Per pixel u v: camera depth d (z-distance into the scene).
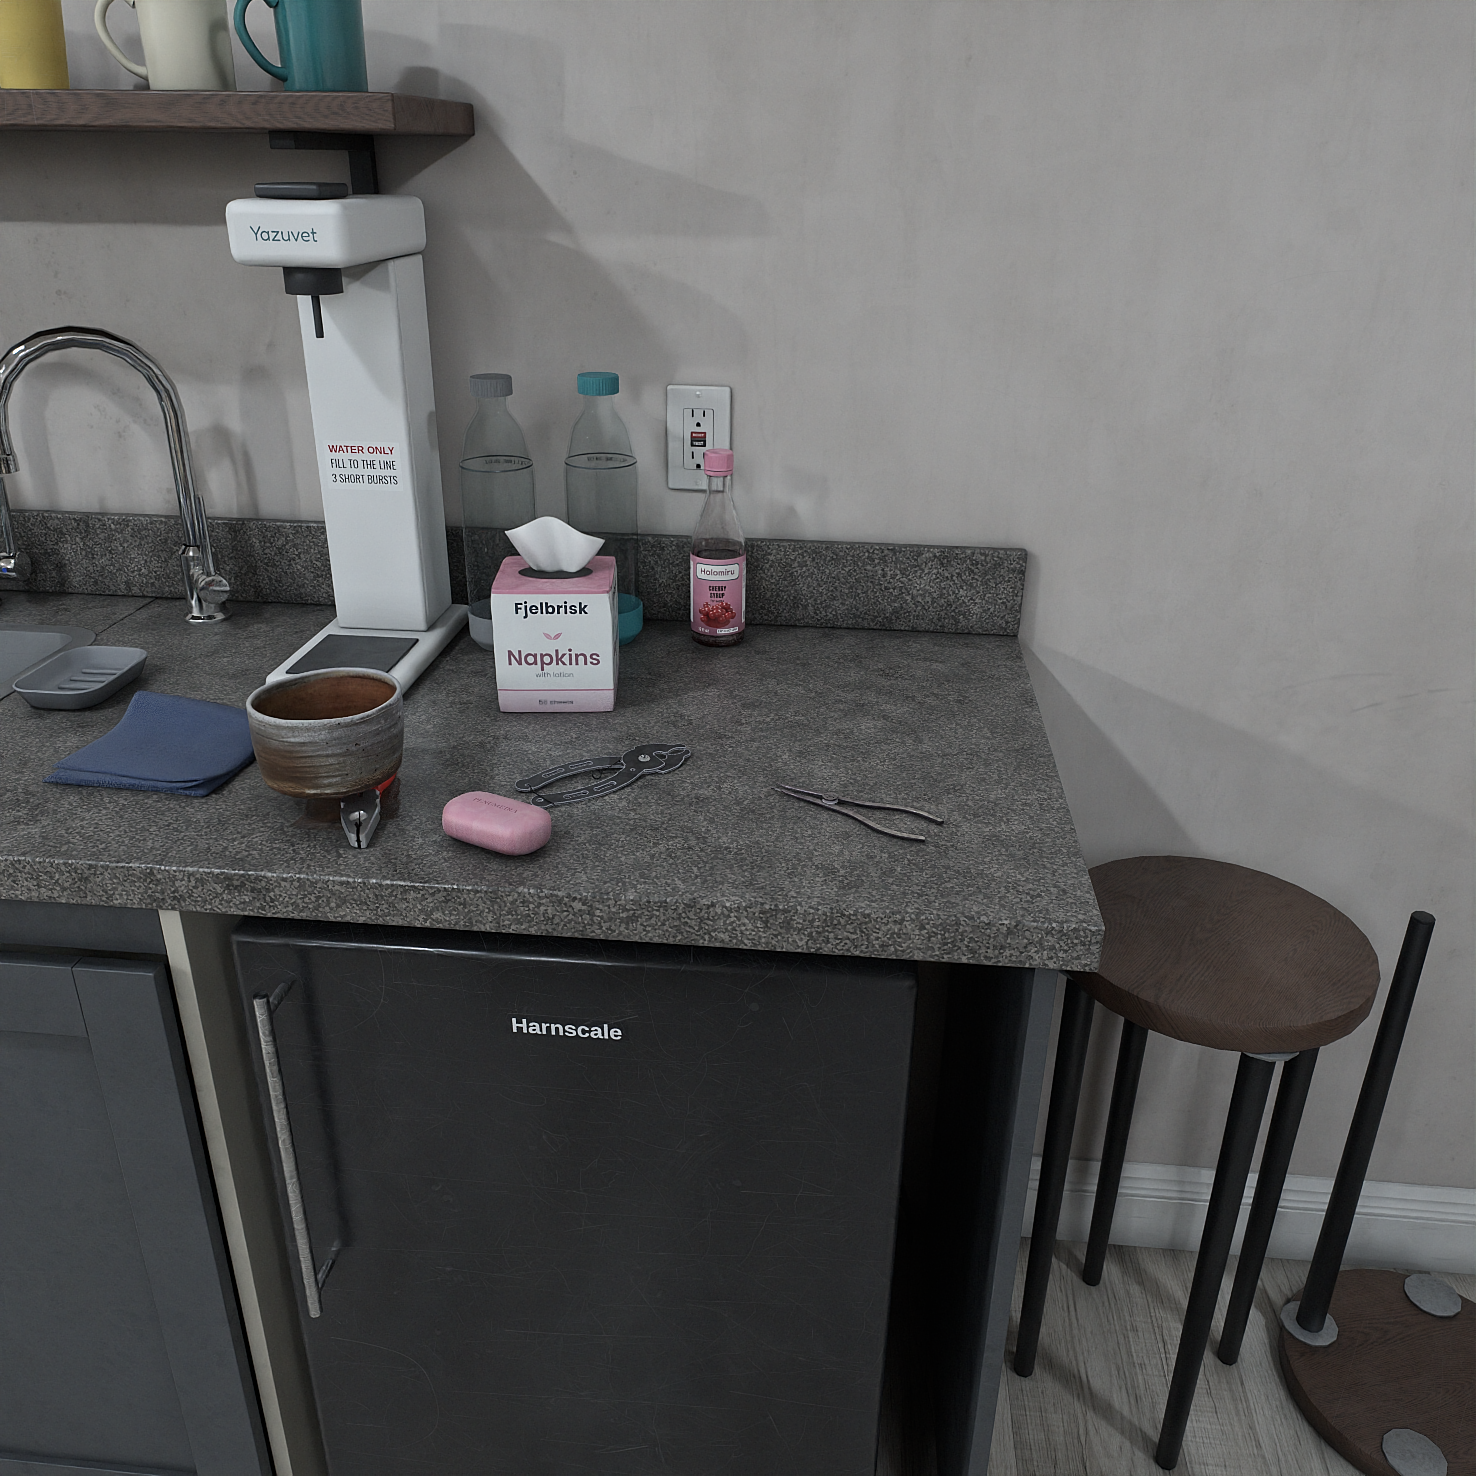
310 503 1.478
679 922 0.931
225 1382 1.227
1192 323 1.303
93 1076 1.089
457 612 1.436
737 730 1.198
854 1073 0.997
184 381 1.433
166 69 1.149
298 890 0.953
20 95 1.097
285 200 1.097
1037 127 1.242
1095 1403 1.573
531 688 1.218
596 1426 1.200
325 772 0.988
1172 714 1.481
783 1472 1.201
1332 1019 1.215
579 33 1.248
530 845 0.966
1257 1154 1.732
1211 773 1.507
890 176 1.274
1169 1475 1.488
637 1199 1.075
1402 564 1.383
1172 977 1.271
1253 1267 1.550
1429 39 1.180
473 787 1.083
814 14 1.221
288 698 1.062
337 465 1.305
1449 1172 1.713
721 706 1.250
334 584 1.361
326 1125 1.075
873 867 0.969
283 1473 1.308
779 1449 1.188
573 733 1.187
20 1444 1.312
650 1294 1.120
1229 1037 1.211
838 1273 1.088
